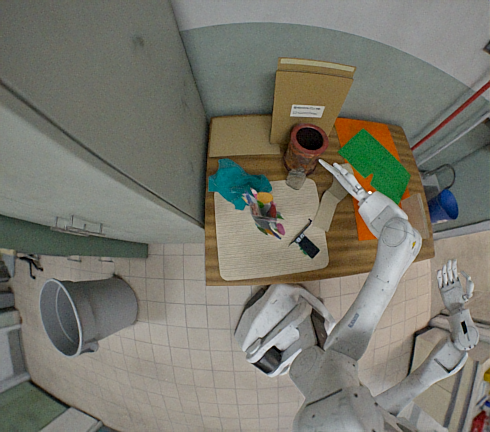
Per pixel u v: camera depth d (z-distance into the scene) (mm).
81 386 1004
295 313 911
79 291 785
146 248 1404
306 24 342
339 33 354
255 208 431
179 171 445
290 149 569
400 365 1144
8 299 1062
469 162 870
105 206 312
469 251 1392
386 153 688
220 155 678
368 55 410
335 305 1329
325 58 457
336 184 652
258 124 713
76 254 672
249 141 693
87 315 734
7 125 56
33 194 190
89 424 748
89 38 99
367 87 553
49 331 617
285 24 348
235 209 629
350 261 592
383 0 209
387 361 1173
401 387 305
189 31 347
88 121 144
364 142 698
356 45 384
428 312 1264
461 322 250
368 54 406
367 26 306
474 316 808
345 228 619
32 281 1279
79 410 882
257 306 1078
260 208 517
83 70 112
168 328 1278
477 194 826
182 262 1410
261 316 975
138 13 160
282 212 627
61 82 90
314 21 329
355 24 311
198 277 1384
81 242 718
